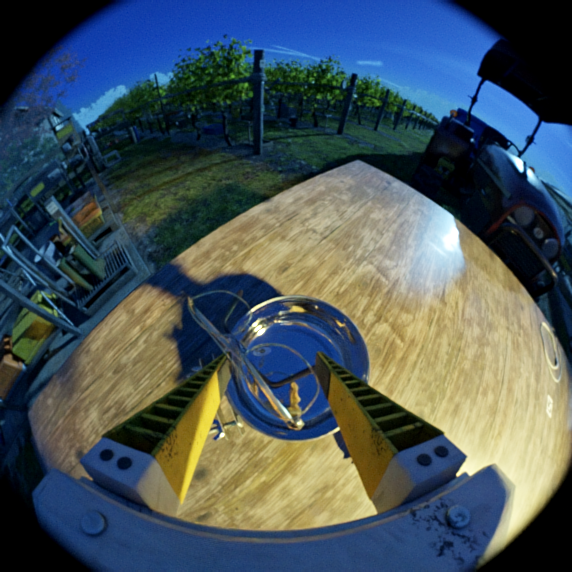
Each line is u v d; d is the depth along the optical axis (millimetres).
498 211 489
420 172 1019
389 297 302
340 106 8031
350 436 65
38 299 711
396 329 272
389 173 2518
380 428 53
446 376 230
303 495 154
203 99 1977
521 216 387
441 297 308
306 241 355
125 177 2321
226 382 116
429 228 421
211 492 148
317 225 381
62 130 1224
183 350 243
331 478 166
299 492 156
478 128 1799
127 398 197
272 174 2153
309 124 3843
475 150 1226
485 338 263
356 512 135
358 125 4723
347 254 344
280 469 173
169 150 2851
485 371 227
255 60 1199
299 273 317
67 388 178
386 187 510
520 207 371
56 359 862
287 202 418
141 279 1302
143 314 265
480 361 239
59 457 105
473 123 1810
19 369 502
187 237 1535
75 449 128
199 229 1574
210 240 348
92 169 1195
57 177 1579
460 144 1164
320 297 296
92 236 1421
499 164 500
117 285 1202
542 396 163
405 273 331
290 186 2000
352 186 485
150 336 248
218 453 178
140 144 3545
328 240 360
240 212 1709
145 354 233
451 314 289
